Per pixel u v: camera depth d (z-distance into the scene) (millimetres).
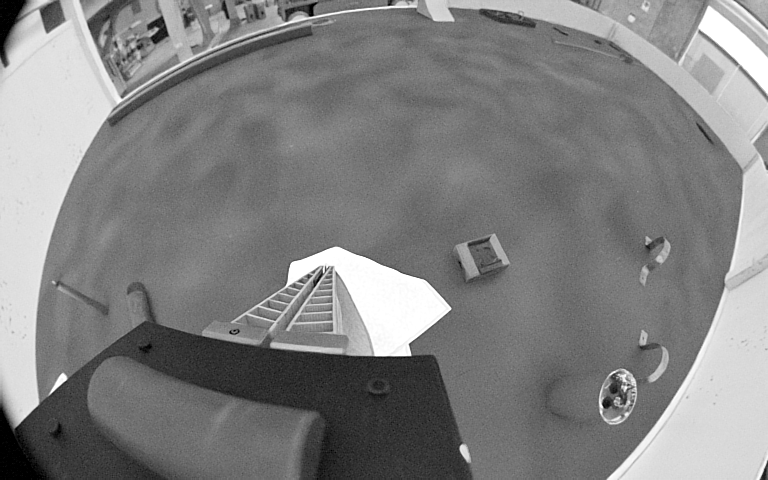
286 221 387
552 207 442
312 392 57
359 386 62
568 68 870
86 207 350
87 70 365
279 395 53
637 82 1063
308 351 82
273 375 61
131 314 228
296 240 371
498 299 348
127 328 245
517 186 460
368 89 597
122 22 3392
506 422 259
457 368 297
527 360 304
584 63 976
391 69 665
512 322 331
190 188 408
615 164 542
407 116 542
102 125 582
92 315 227
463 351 309
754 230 384
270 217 388
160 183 410
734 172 822
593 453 222
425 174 455
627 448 215
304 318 113
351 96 577
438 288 351
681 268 394
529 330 326
